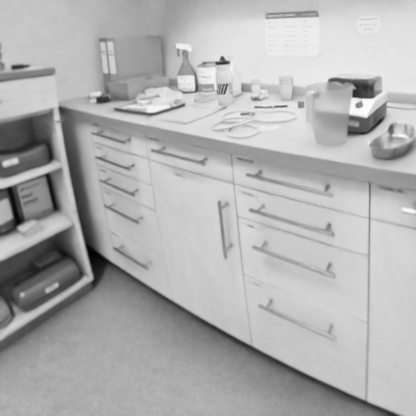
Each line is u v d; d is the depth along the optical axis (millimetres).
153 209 1057
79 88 1453
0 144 1128
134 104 1259
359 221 682
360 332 723
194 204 941
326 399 826
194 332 1057
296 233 769
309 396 836
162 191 1012
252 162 802
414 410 683
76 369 860
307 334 805
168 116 1044
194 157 908
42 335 966
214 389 850
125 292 1229
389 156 649
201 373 900
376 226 664
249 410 791
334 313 751
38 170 1055
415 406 680
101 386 817
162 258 1081
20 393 744
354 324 728
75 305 1130
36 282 1037
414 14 1112
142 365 909
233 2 1480
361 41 1216
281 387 864
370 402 742
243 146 775
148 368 901
